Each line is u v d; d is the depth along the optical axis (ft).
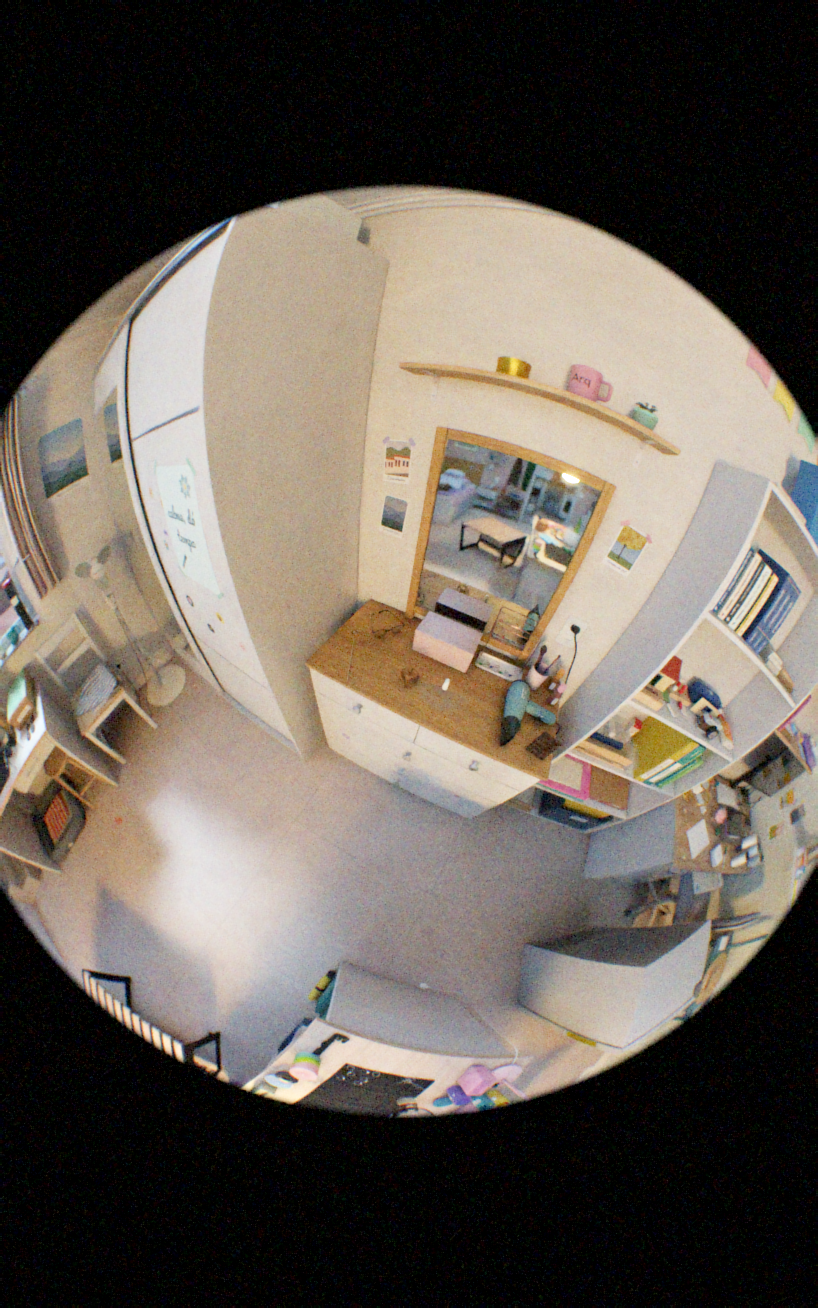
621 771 2.627
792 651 0.854
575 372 1.082
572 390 1.205
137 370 0.816
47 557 1.734
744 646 1.058
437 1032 0.904
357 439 2.362
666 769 2.171
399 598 3.764
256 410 1.264
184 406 1.069
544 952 2.107
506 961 2.422
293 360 1.182
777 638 1.099
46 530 1.621
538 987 1.634
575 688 3.284
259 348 0.908
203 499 1.631
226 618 2.709
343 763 4.875
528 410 1.653
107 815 2.788
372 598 3.995
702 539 1.255
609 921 2.633
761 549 0.933
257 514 1.824
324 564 2.981
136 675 4.852
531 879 3.548
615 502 1.794
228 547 1.723
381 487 2.809
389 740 3.365
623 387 1.059
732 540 0.873
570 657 3.054
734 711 1.761
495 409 1.776
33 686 1.856
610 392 1.051
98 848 2.201
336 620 3.811
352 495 2.818
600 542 2.102
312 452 1.966
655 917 2.318
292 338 1.018
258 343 0.870
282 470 1.804
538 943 2.475
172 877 2.610
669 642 1.584
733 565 0.885
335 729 4.017
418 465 2.468
